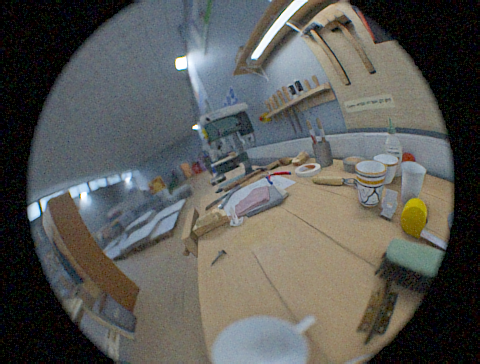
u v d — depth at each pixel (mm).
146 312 651
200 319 639
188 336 450
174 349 276
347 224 177
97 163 4717
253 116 1120
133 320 449
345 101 304
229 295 157
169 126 8552
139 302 785
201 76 1834
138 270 1480
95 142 3076
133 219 4746
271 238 252
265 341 65
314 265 149
